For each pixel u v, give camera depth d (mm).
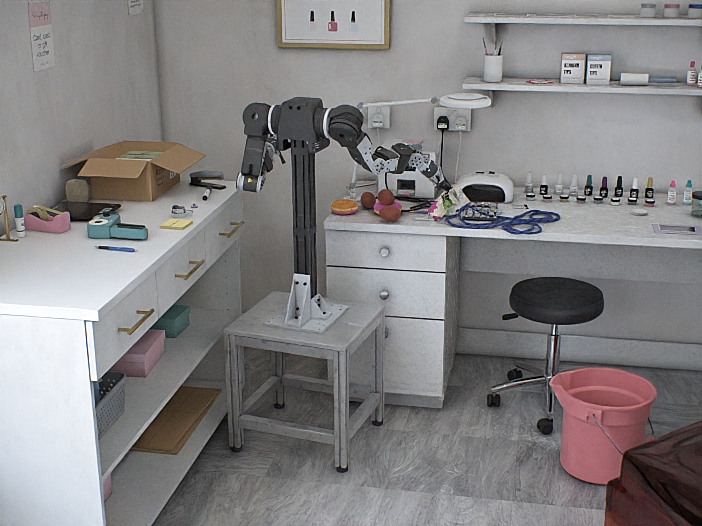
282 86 4320
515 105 4160
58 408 2697
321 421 3943
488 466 3619
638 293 4307
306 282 3592
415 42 4157
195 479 3548
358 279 3859
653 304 4310
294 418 3968
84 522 2798
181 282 3223
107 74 3906
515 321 4451
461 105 3776
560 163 4199
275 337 3510
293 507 3379
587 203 4000
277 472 3589
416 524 3282
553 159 4199
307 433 3585
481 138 4228
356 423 3634
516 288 3932
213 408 3835
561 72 3969
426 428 3886
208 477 3560
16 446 2762
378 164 3534
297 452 3720
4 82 3179
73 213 3339
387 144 4131
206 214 3384
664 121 4068
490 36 4093
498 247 4298
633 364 4393
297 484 3514
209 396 3889
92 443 2712
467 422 3929
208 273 3916
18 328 2643
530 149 4204
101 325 2655
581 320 3774
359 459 3670
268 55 4290
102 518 2783
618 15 3928
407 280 3822
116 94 3996
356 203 3890
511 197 4012
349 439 3582
